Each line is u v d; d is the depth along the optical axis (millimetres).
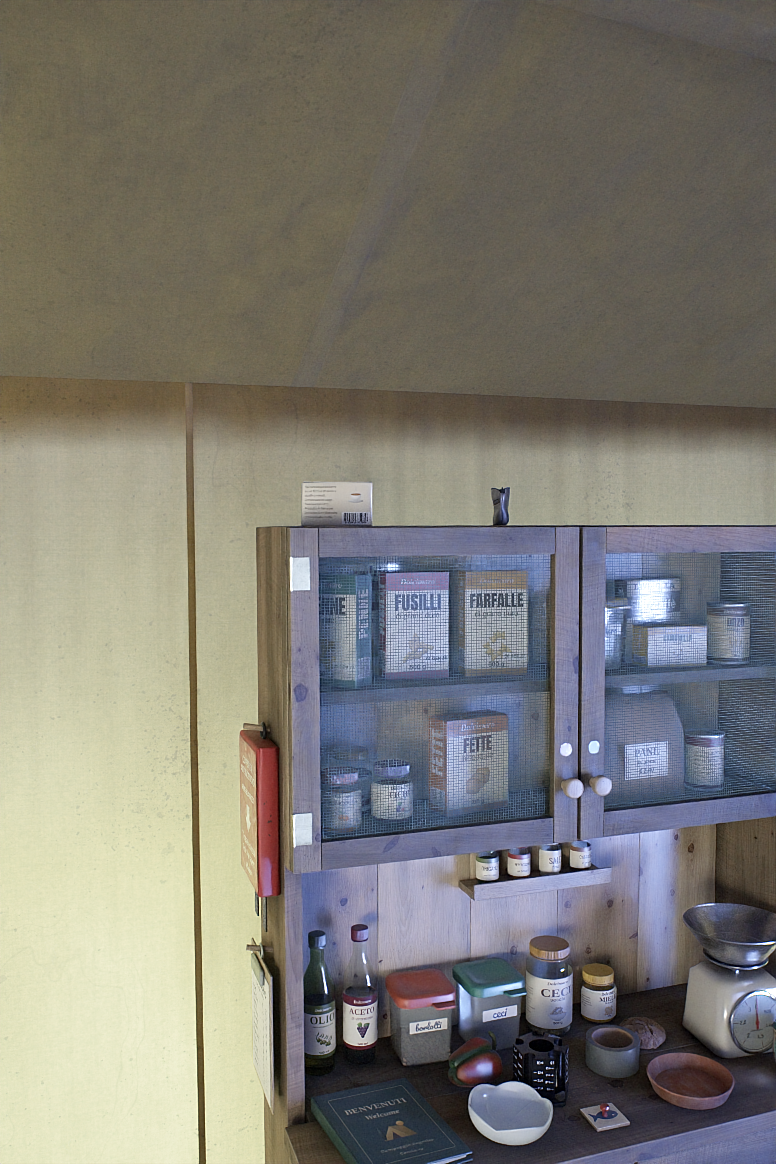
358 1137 1474
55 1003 1692
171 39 1047
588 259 1529
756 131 1294
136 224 1306
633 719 1685
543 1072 1582
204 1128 1784
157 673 1721
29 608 1652
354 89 1157
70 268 1374
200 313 1523
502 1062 1726
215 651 1750
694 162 1343
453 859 1844
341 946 1782
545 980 1802
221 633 1752
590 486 1977
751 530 1728
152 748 1724
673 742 1813
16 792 1658
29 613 1653
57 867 1683
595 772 1651
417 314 1611
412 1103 1574
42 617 1659
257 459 1757
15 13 987
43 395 1641
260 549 1670
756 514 2101
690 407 2040
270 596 1599
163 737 1729
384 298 1558
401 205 1361
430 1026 1712
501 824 1601
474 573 1700
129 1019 1733
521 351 1759
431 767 1736
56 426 1653
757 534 1732
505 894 1797
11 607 1644
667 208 1431
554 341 1740
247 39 1066
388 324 1627
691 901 2020
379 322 1618
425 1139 1476
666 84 1207
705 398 2021
